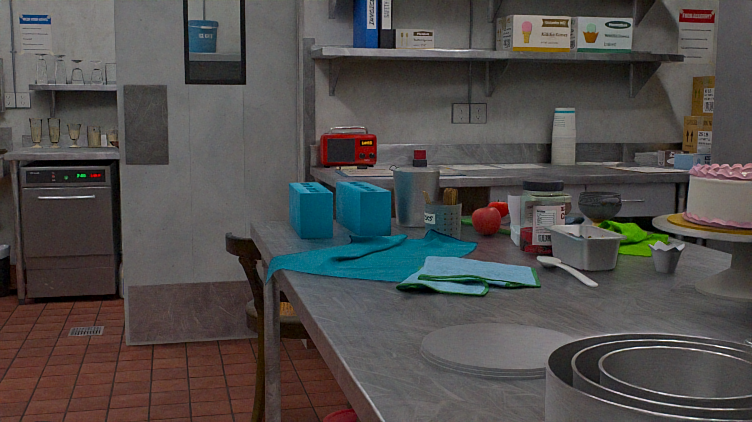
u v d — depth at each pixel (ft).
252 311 10.047
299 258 5.585
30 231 16.306
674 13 14.498
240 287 14.044
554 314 4.173
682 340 2.966
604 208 6.793
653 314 4.180
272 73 13.718
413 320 4.047
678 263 5.494
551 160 14.191
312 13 13.065
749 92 11.260
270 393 7.290
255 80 13.669
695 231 4.360
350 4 13.184
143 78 13.261
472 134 13.927
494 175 11.828
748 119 11.295
